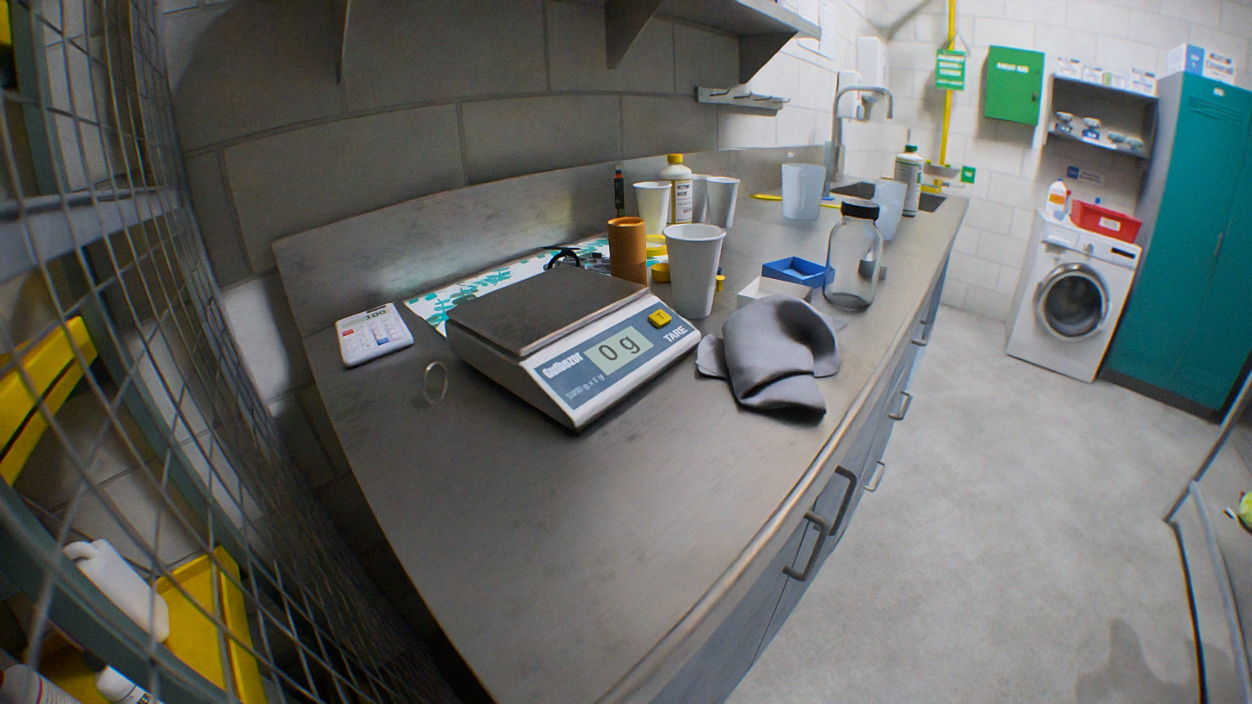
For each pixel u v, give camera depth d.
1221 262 1.029
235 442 0.293
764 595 0.480
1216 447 0.704
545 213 0.854
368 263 0.619
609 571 0.254
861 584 1.052
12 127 0.158
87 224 0.119
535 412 0.406
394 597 0.840
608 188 0.957
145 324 0.379
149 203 0.218
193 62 0.331
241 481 0.267
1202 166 0.986
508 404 0.418
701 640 0.234
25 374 0.055
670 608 0.229
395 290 0.669
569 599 0.236
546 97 0.789
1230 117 0.778
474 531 0.281
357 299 0.621
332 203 0.564
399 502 0.300
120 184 0.307
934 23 2.041
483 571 0.251
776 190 1.511
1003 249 2.314
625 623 0.221
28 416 0.152
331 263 0.572
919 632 0.880
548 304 0.475
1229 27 0.694
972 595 0.933
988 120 2.078
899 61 2.324
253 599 0.171
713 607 0.226
